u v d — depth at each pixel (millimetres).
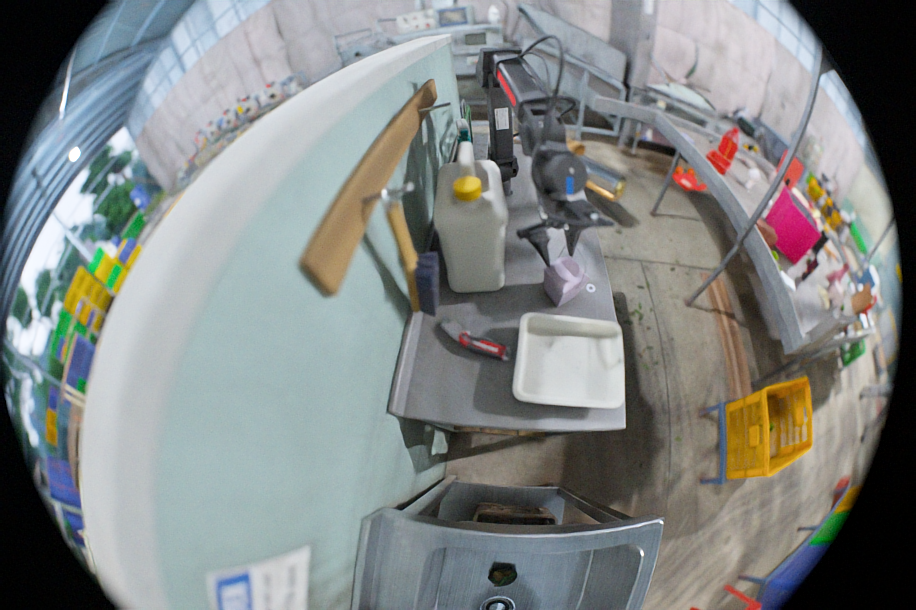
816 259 367
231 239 132
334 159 249
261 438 165
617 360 433
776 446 492
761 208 554
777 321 509
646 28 1018
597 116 2850
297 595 130
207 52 1933
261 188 151
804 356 449
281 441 188
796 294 480
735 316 1134
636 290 1423
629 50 1399
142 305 78
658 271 1464
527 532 324
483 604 352
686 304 1298
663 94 2001
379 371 405
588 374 457
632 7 956
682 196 1828
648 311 1338
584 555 389
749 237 688
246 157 143
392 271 441
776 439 514
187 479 85
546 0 1747
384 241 401
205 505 91
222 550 84
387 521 351
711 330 1172
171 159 3984
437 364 520
